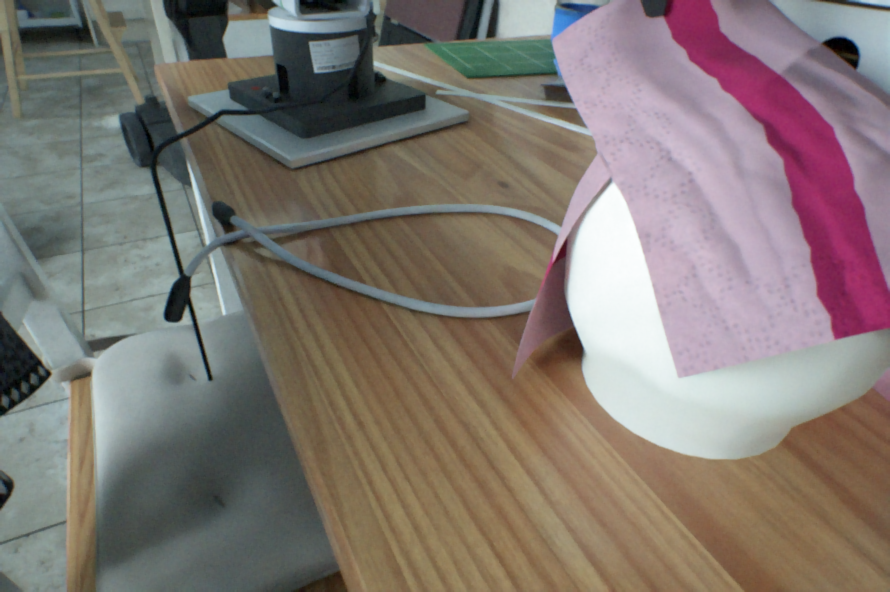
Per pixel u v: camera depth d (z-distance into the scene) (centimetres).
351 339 30.0
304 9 50.9
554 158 51.1
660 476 23.7
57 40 379.9
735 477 23.8
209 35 195.6
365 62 53.3
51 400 124.2
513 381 27.9
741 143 17.9
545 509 22.2
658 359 20.9
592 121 20.4
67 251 172.4
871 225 16.9
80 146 237.5
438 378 27.9
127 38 380.2
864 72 26.3
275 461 54.7
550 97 65.9
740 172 17.7
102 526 49.5
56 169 218.5
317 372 27.9
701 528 21.8
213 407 60.0
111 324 145.6
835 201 17.0
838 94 18.3
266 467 54.2
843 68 19.4
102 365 64.7
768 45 20.2
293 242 37.7
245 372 64.4
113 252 172.9
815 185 17.1
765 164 17.5
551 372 28.5
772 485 23.5
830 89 18.4
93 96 289.7
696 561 20.7
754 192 17.6
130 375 63.4
